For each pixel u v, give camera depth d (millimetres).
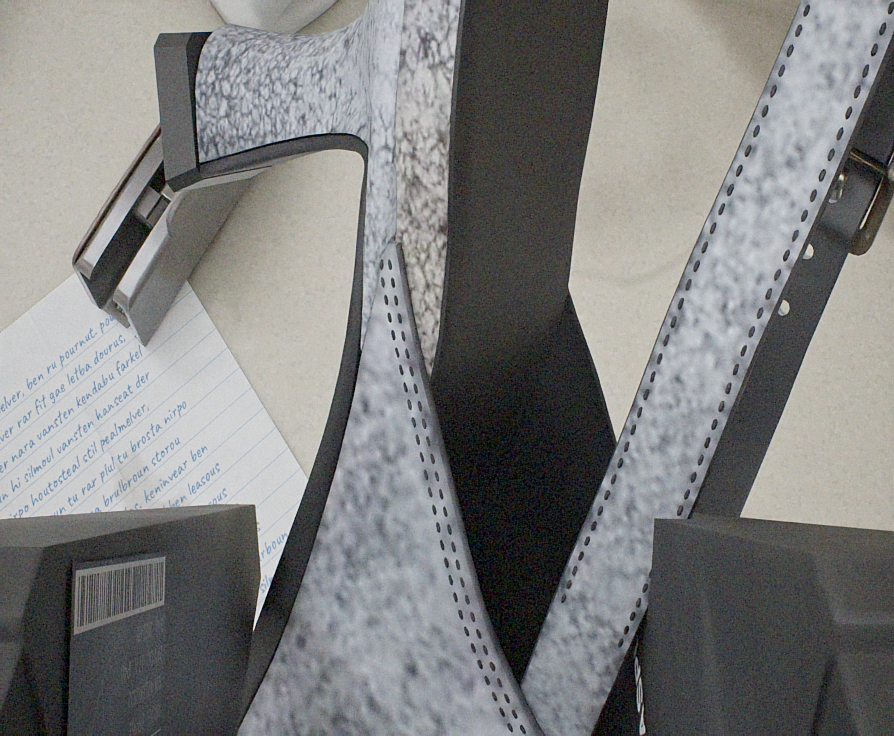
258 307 445
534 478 198
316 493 158
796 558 80
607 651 139
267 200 457
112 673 90
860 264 462
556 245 176
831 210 168
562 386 190
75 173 456
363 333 151
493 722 147
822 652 74
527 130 161
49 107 463
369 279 149
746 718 92
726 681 98
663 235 461
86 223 451
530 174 165
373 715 154
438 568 148
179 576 115
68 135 460
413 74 140
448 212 144
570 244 180
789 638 81
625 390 444
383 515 151
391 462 150
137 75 468
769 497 436
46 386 433
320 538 158
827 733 74
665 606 124
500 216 159
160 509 140
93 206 453
